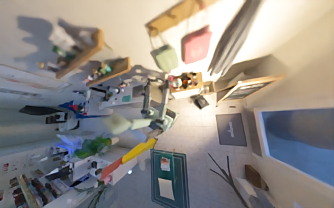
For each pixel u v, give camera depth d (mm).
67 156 2199
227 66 862
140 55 805
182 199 1644
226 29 596
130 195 2220
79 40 627
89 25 531
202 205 1494
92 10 459
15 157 2320
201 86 1119
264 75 970
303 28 615
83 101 2267
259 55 884
